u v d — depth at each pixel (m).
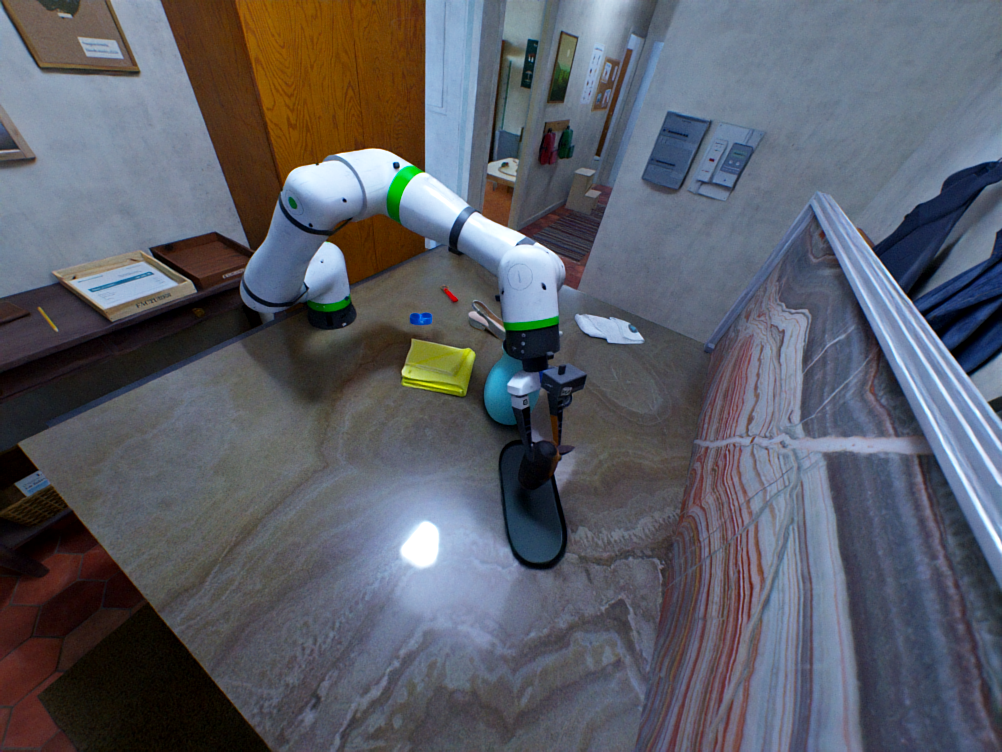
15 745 0.963
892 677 0.268
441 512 0.753
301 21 1.112
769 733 0.339
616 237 2.670
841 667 0.307
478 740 0.515
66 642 1.123
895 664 0.270
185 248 1.410
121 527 0.644
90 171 1.131
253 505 0.706
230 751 1.001
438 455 0.854
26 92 0.967
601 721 0.549
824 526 0.404
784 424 0.597
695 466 0.898
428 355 1.076
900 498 0.334
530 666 0.586
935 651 0.251
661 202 2.396
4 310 1.017
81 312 1.081
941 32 1.520
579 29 3.423
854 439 0.428
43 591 1.205
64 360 1.032
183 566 0.615
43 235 1.106
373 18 1.300
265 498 0.720
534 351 0.601
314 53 1.183
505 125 5.881
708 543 0.636
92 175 1.138
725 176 2.088
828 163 1.901
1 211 1.019
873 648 0.290
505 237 0.697
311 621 0.586
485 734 0.520
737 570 0.516
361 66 1.341
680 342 1.393
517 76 5.403
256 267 0.796
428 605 0.627
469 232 0.711
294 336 1.086
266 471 0.761
